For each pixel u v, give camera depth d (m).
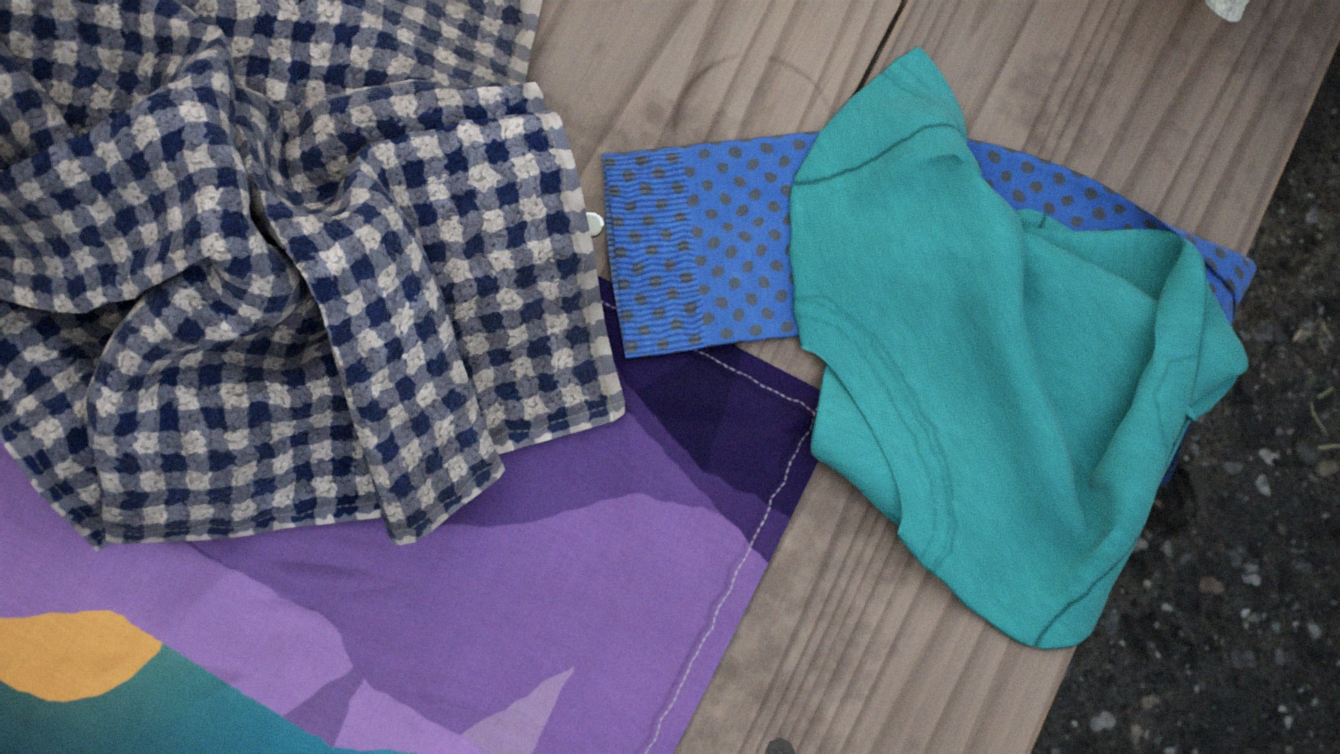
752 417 0.655
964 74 0.696
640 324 0.658
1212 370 0.645
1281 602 1.425
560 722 0.623
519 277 0.621
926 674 0.637
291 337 0.618
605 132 0.680
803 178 0.675
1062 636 0.639
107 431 0.576
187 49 0.598
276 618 0.626
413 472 0.602
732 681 0.632
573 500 0.643
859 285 0.652
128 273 0.567
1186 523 1.436
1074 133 0.692
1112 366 0.649
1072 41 0.702
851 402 0.651
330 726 0.618
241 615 0.625
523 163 0.612
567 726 0.623
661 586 0.637
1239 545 1.434
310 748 0.616
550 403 0.645
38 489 0.590
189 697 0.617
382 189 0.596
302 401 0.602
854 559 0.645
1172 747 1.391
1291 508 1.445
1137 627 1.413
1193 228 0.686
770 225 0.671
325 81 0.636
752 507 0.646
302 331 0.618
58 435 0.585
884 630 0.640
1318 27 0.710
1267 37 0.708
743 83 0.689
